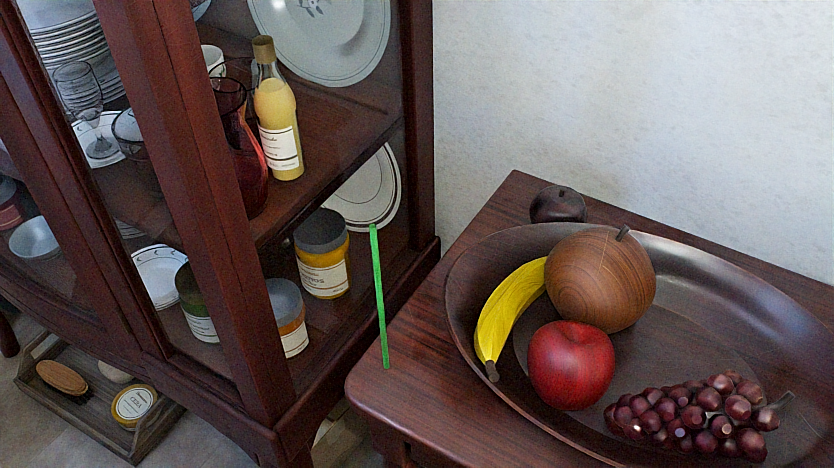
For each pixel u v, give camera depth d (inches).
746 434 21.25
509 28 30.55
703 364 25.63
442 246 43.03
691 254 27.22
